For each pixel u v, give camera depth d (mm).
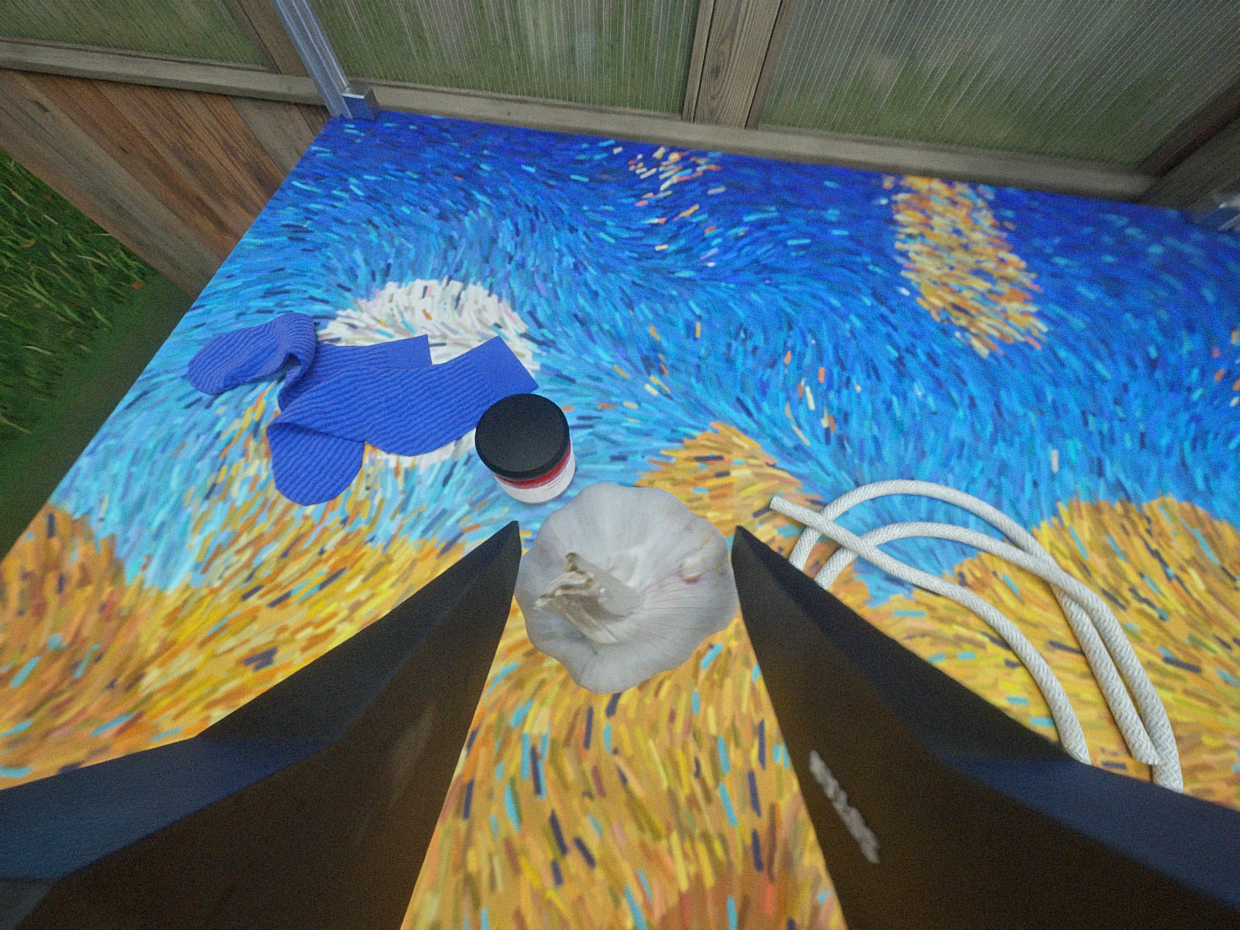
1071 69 552
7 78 740
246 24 629
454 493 333
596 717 274
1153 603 314
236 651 283
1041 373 397
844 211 482
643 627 85
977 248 463
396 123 525
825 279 438
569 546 95
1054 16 511
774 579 75
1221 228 484
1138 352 410
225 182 879
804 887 243
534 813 253
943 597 311
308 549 312
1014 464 357
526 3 570
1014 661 295
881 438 364
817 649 63
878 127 644
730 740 271
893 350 403
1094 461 360
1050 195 504
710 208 477
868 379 388
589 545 94
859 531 329
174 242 1073
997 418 375
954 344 408
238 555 309
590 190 484
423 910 234
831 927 236
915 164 649
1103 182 641
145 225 1031
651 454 351
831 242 461
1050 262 458
